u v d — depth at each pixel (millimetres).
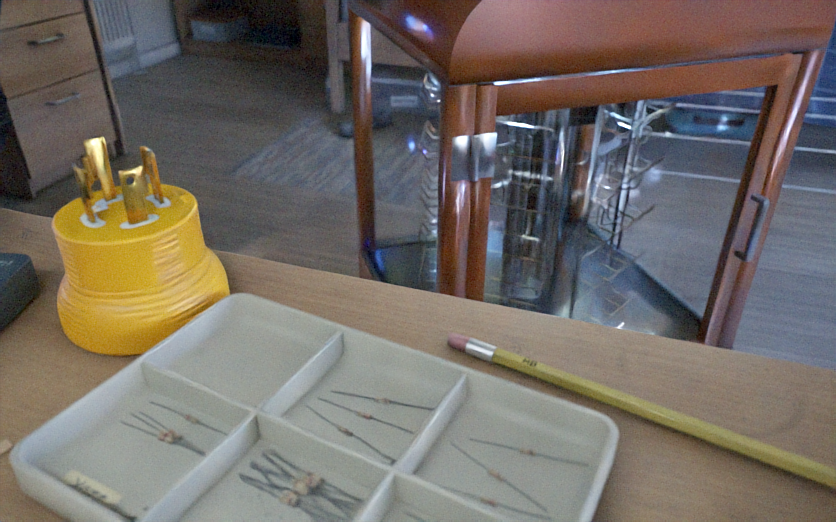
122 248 291
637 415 273
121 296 302
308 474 241
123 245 291
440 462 250
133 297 303
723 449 260
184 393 272
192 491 231
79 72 2299
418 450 243
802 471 245
